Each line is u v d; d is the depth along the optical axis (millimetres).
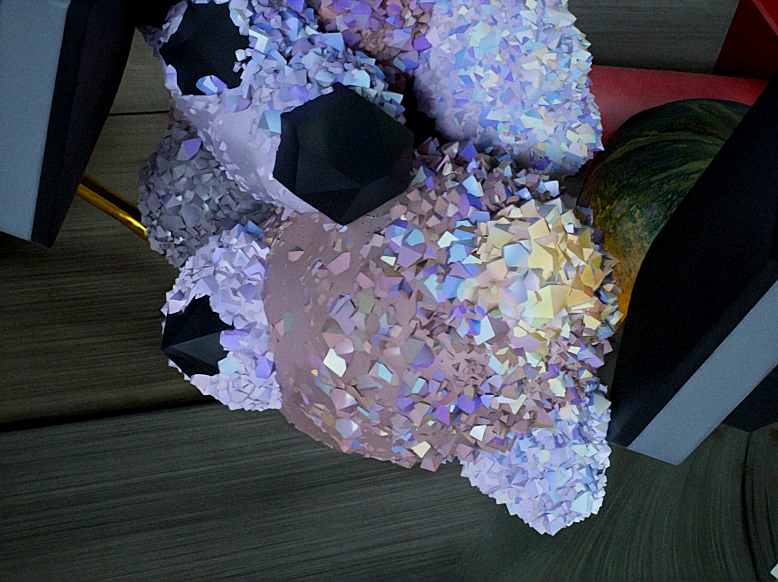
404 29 154
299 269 146
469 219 135
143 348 350
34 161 143
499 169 141
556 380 137
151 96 409
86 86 140
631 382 159
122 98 405
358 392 142
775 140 139
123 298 358
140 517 320
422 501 352
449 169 141
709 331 140
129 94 407
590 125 157
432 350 135
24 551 304
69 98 135
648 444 158
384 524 343
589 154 160
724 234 145
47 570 303
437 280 134
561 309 132
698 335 143
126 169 387
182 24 141
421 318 135
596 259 133
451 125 157
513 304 131
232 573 320
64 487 318
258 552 326
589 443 161
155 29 159
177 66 141
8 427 327
